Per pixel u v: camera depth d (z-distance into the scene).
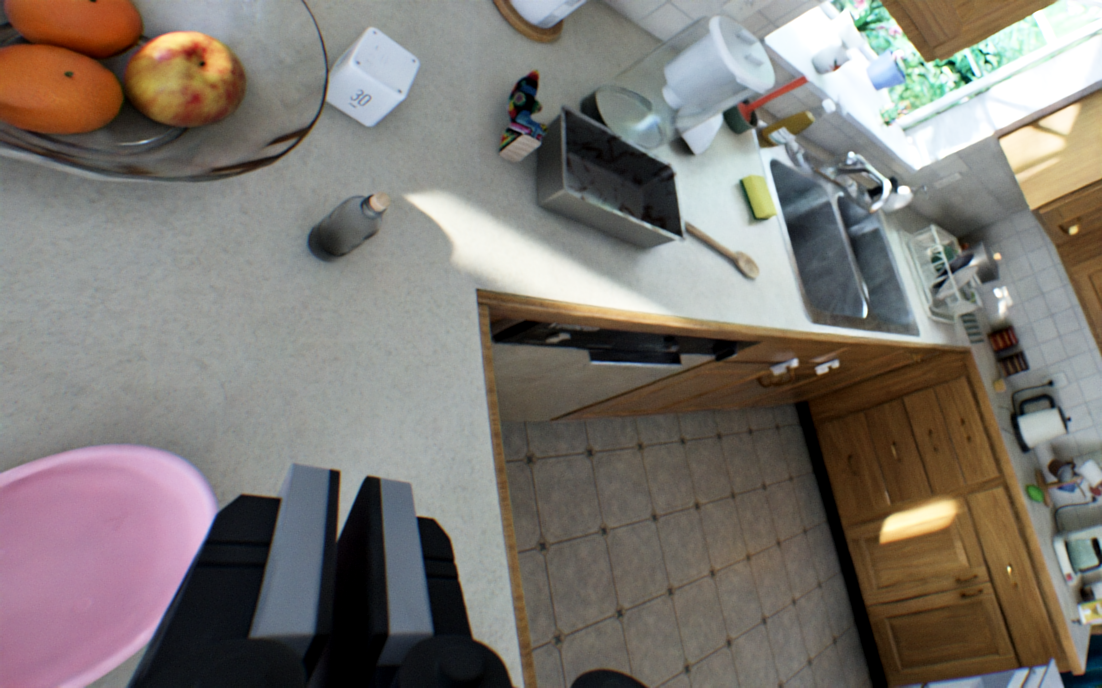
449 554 0.088
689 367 1.393
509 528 0.576
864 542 2.622
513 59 0.887
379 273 0.575
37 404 0.345
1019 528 2.362
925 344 2.057
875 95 2.253
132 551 0.336
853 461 2.734
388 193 0.620
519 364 1.015
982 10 1.003
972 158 2.414
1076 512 2.764
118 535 0.335
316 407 0.474
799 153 1.762
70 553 0.319
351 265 0.553
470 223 0.702
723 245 1.171
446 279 0.642
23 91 0.357
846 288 1.754
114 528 0.334
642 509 1.909
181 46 0.422
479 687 0.062
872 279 2.139
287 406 0.455
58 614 0.309
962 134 2.300
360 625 0.068
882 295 2.109
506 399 1.230
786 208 1.871
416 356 0.574
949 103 2.335
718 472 2.311
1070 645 2.131
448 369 0.598
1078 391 2.901
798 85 1.407
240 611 0.063
